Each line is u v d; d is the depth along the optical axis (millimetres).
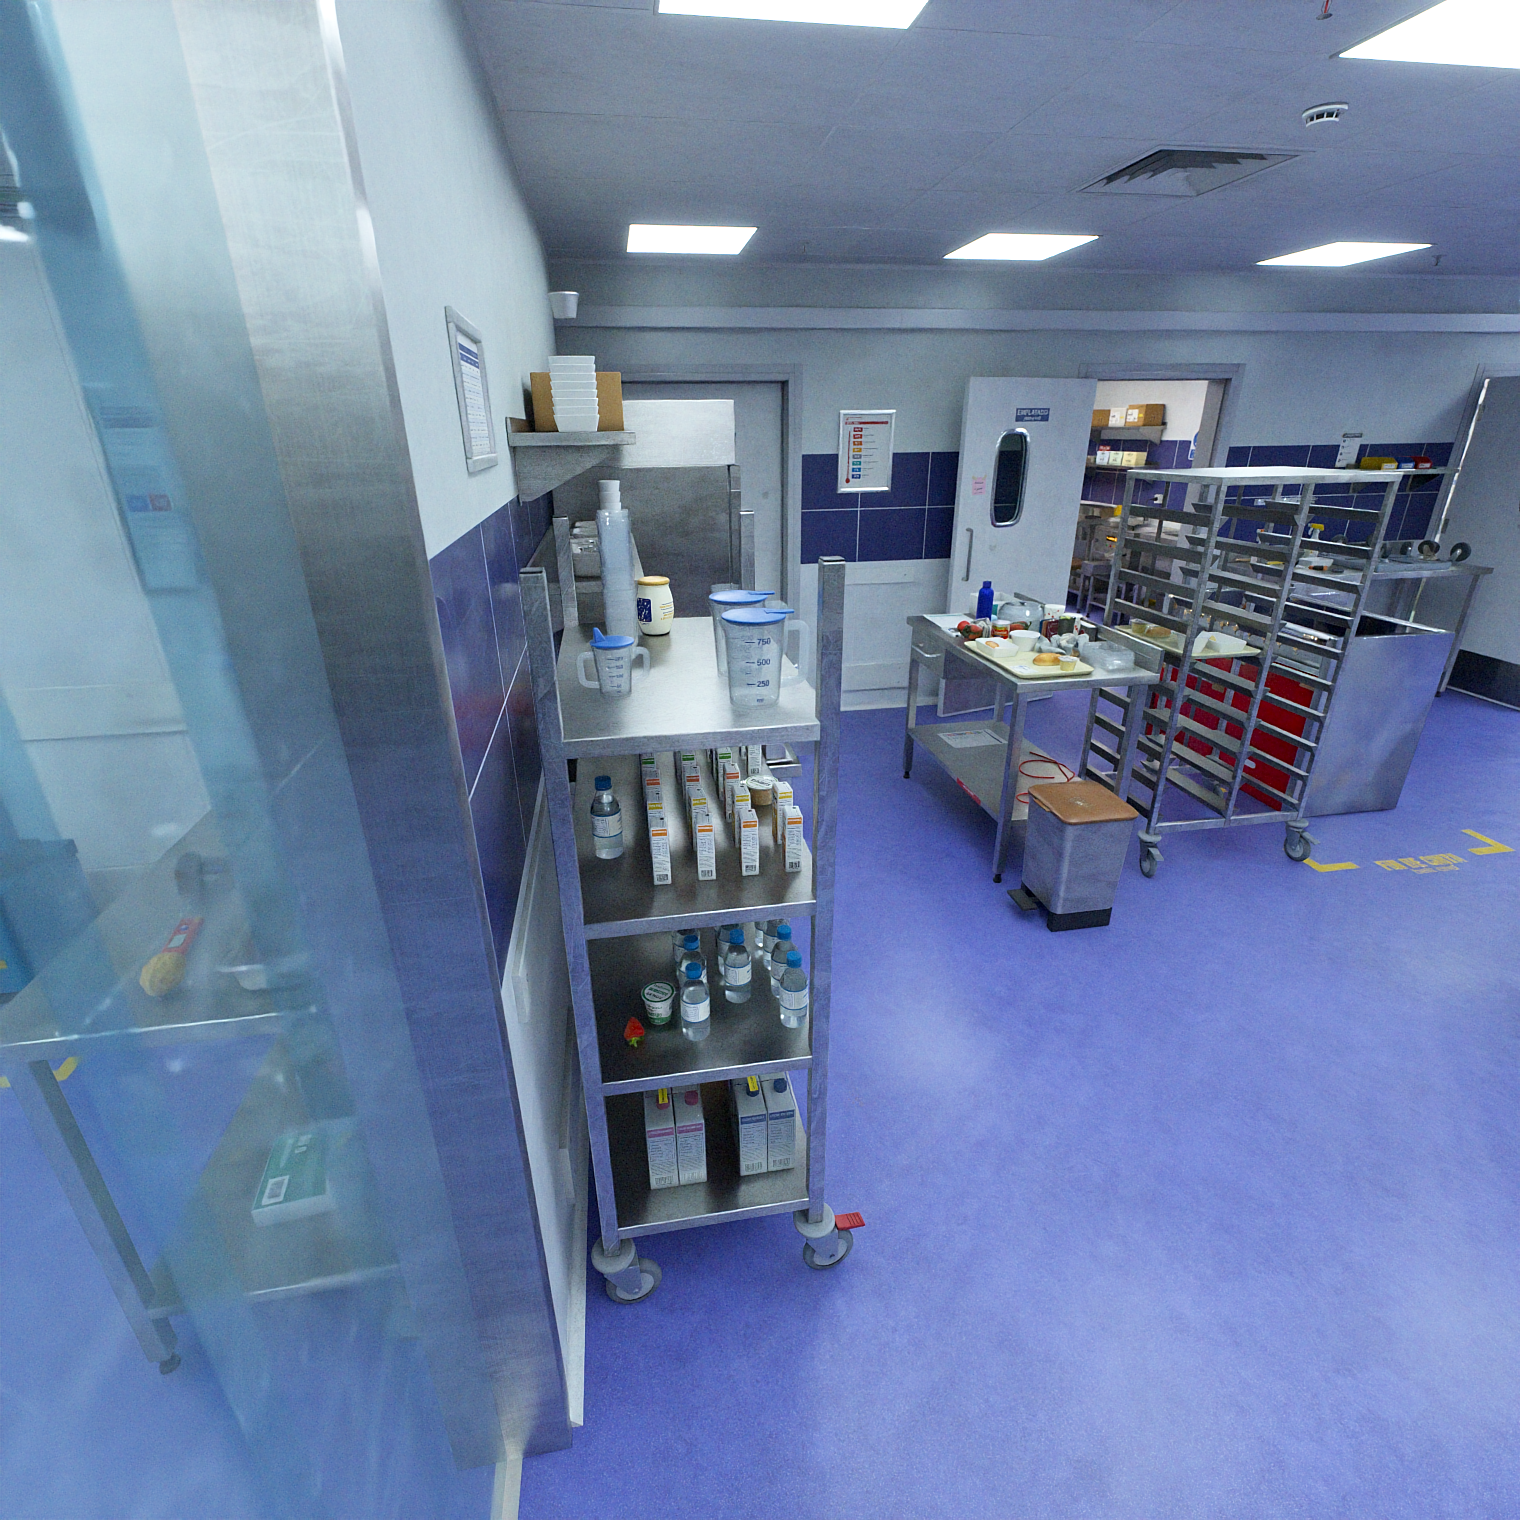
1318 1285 1802
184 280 742
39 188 2078
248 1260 1678
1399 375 5273
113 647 2701
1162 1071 2403
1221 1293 1788
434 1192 1224
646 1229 1682
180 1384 1643
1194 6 1761
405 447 879
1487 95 2266
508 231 2271
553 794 1264
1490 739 4863
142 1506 1456
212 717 2824
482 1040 1129
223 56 687
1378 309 5079
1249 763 4143
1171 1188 2035
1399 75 2127
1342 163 2846
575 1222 1958
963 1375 1640
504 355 1938
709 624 1959
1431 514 5715
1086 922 3077
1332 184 3097
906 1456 1512
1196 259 4479
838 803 4147
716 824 1710
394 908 1027
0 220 2202
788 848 1499
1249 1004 2675
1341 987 2749
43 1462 1520
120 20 668
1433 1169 2077
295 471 818
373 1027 1091
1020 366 4848
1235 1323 1728
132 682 2754
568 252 4094
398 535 857
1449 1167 2082
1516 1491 1451
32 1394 1629
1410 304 5101
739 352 4559
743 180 2949
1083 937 3036
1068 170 2883
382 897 1018
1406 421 5407
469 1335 1360
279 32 688
